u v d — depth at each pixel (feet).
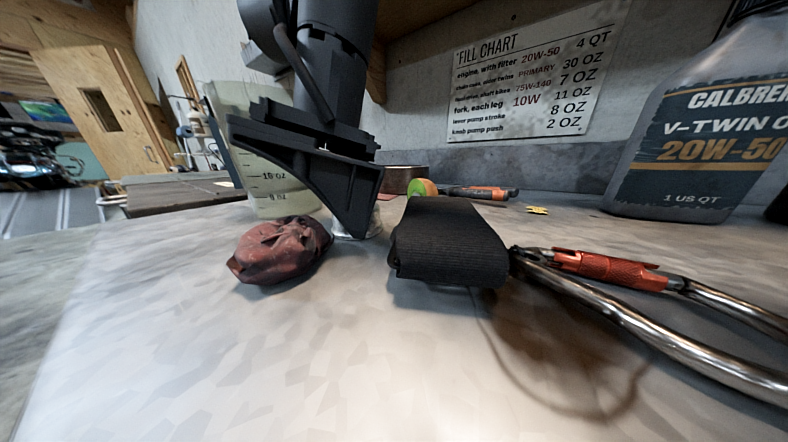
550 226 0.675
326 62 0.392
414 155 1.860
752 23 0.519
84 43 6.518
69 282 4.711
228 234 0.648
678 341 0.209
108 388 0.211
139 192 1.466
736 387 0.183
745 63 0.516
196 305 0.331
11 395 2.427
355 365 0.231
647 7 0.900
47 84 11.172
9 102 13.902
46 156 11.380
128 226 0.745
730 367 0.184
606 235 0.592
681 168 0.628
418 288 0.365
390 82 1.768
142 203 1.073
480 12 1.245
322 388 0.208
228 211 0.943
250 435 0.173
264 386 0.211
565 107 1.159
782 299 0.324
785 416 0.180
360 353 0.245
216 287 0.377
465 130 1.525
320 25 0.370
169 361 0.239
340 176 0.459
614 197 0.774
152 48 5.877
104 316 0.310
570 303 0.318
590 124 1.132
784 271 0.400
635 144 0.708
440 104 1.580
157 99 7.991
